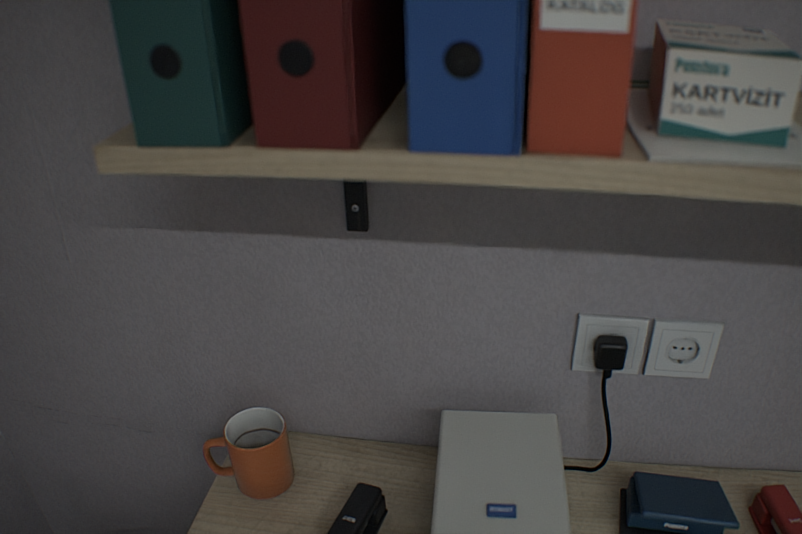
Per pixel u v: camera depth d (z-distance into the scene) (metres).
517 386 0.853
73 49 0.709
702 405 0.821
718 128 0.453
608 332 0.776
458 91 0.426
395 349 0.854
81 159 0.784
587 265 0.745
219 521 0.817
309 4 0.412
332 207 0.762
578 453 0.898
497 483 0.694
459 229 0.749
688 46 0.442
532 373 0.838
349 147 0.459
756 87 0.431
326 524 0.813
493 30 0.402
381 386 0.891
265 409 0.862
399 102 0.561
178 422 1.003
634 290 0.752
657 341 0.772
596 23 0.397
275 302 0.847
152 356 0.938
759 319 0.742
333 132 0.456
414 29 0.410
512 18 0.397
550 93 0.426
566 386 0.840
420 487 0.862
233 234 0.804
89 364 0.972
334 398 0.917
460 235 0.753
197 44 0.438
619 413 0.849
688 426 0.842
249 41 0.431
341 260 0.797
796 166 0.424
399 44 0.572
